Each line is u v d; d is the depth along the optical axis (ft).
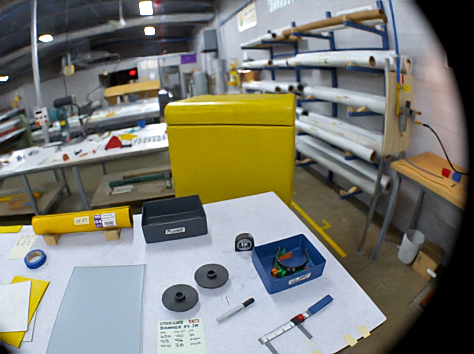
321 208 8.035
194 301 2.012
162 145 7.467
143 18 21.827
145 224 3.334
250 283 2.249
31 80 44.225
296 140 10.602
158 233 3.005
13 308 1.708
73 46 35.253
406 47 4.403
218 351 1.526
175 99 52.602
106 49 45.932
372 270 4.733
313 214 7.781
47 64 42.460
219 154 4.872
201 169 5.156
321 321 1.605
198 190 5.374
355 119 7.759
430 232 4.368
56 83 36.589
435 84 3.741
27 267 2.471
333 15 7.206
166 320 1.881
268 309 1.889
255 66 12.097
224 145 4.762
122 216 3.171
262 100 4.320
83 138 10.068
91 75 37.565
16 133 15.784
